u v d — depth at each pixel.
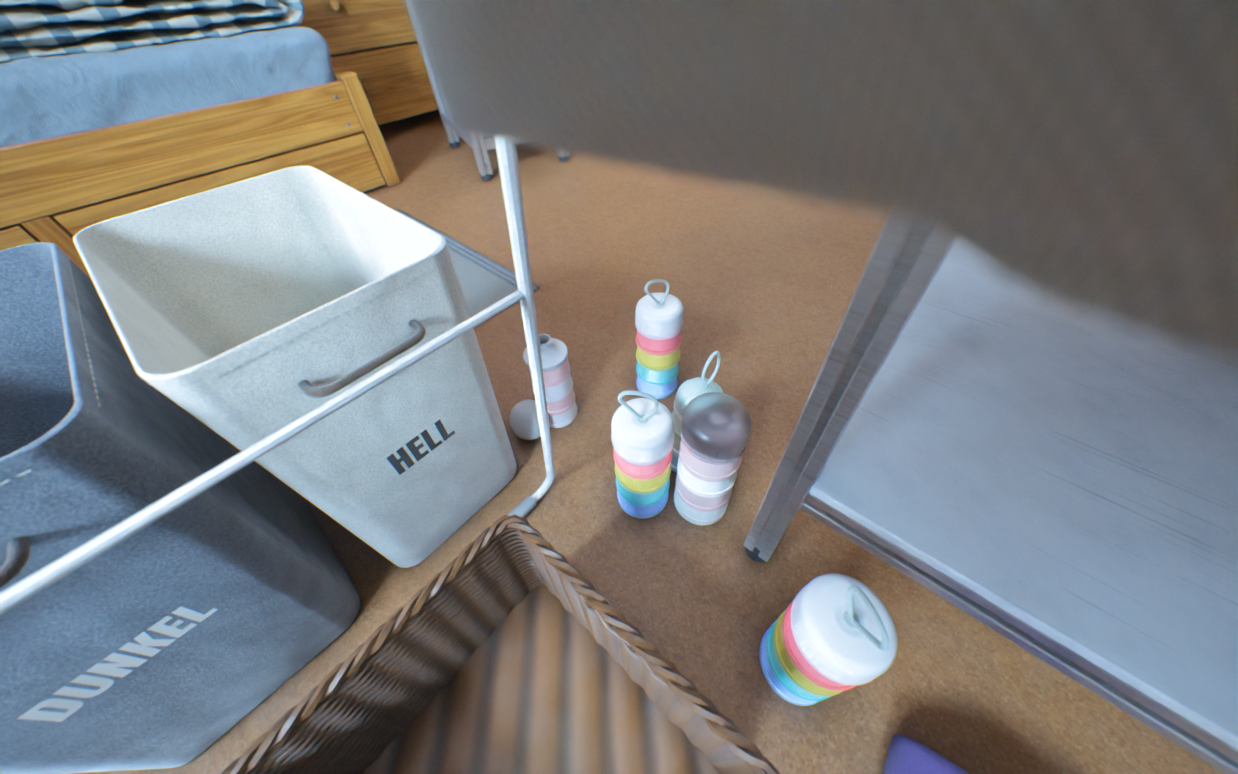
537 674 0.494
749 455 0.705
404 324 0.398
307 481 0.399
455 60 0.080
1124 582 0.349
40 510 0.262
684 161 0.060
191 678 0.401
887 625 0.360
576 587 0.386
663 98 0.056
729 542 0.604
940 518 0.391
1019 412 0.474
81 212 1.041
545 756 0.444
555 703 0.475
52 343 0.465
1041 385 0.501
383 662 0.380
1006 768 0.434
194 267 0.527
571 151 0.075
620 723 0.461
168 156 1.108
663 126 0.058
